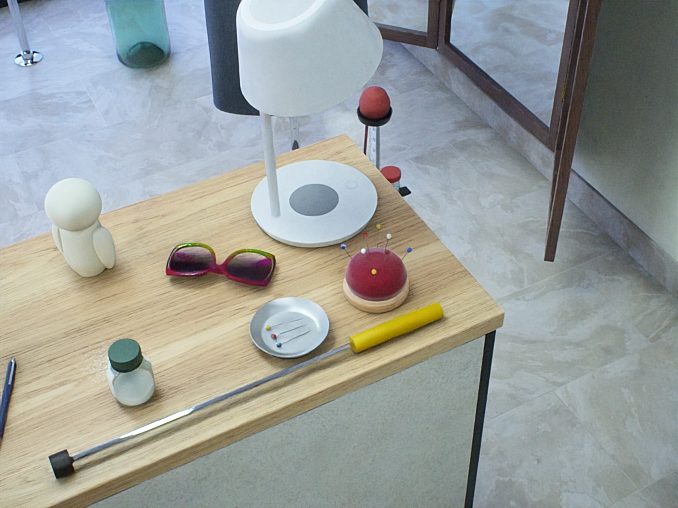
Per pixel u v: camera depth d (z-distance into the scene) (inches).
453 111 122.17
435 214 107.98
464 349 50.97
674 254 96.53
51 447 45.02
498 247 103.88
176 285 52.56
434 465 57.33
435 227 106.41
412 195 110.44
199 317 50.80
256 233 55.47
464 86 122.13
